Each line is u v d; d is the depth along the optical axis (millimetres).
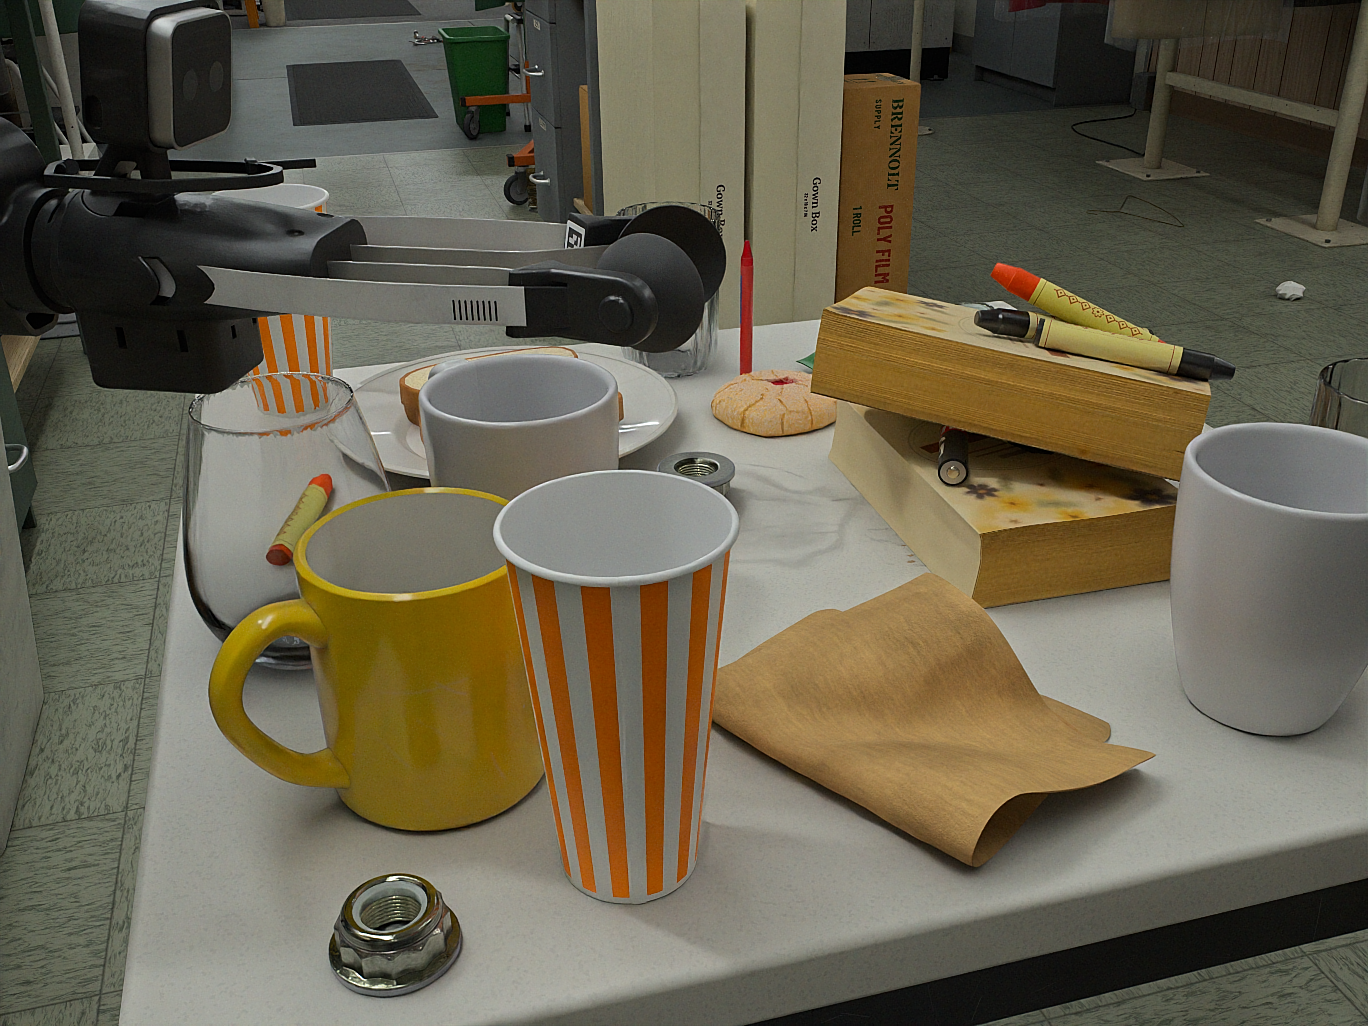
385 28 8749
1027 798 471
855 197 2714
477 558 495
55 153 2906
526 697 460
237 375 492
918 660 511
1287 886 464
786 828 463
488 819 469
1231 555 473
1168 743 505
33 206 471
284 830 465
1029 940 438
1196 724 515
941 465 611
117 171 466
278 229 456
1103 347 606
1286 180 4576
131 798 1647
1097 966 512
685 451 753
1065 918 439
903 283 2830
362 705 439
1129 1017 1324
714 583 383
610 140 2870
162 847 458
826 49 2526
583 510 426
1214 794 477
